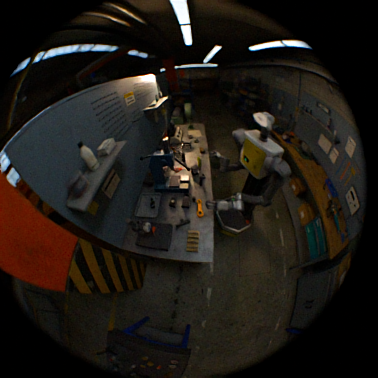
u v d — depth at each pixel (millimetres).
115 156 592
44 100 6873
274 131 1497
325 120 498
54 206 372
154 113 1546
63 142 403
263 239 1363
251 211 1354
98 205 674
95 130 608
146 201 1136
